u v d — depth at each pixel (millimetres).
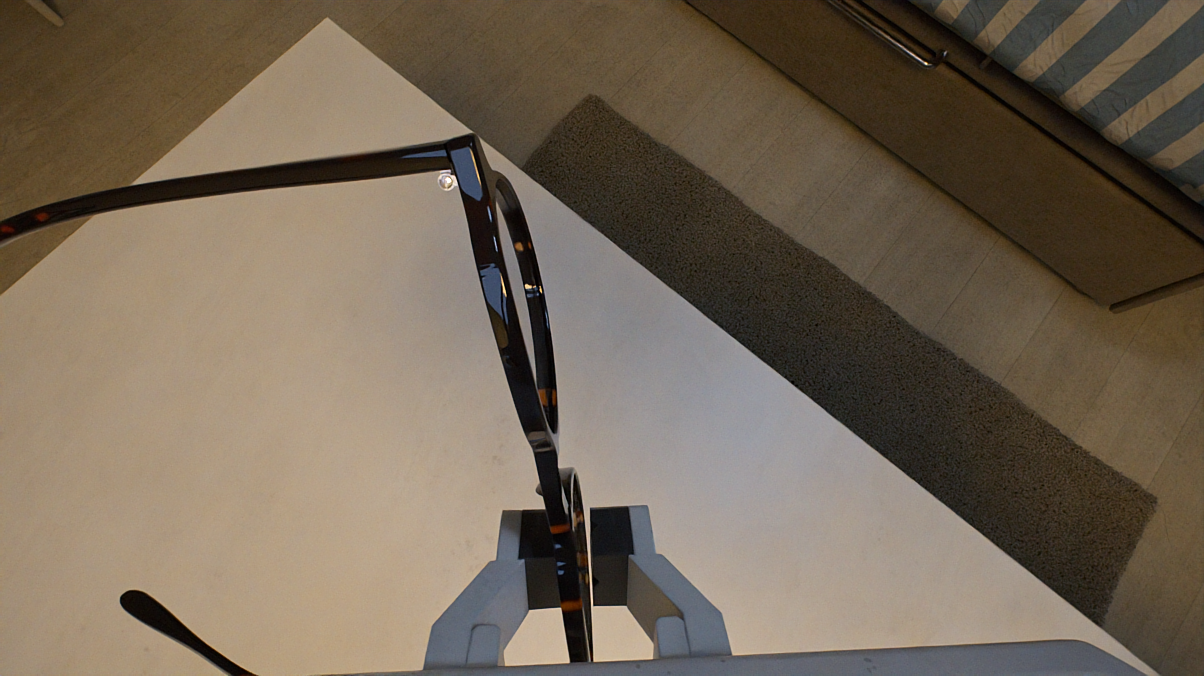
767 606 473
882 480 501
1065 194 1256
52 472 469
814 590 477
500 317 98
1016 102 1177
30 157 1421
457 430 492
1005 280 1476
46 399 481
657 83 1556
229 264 515
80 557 456
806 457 502
